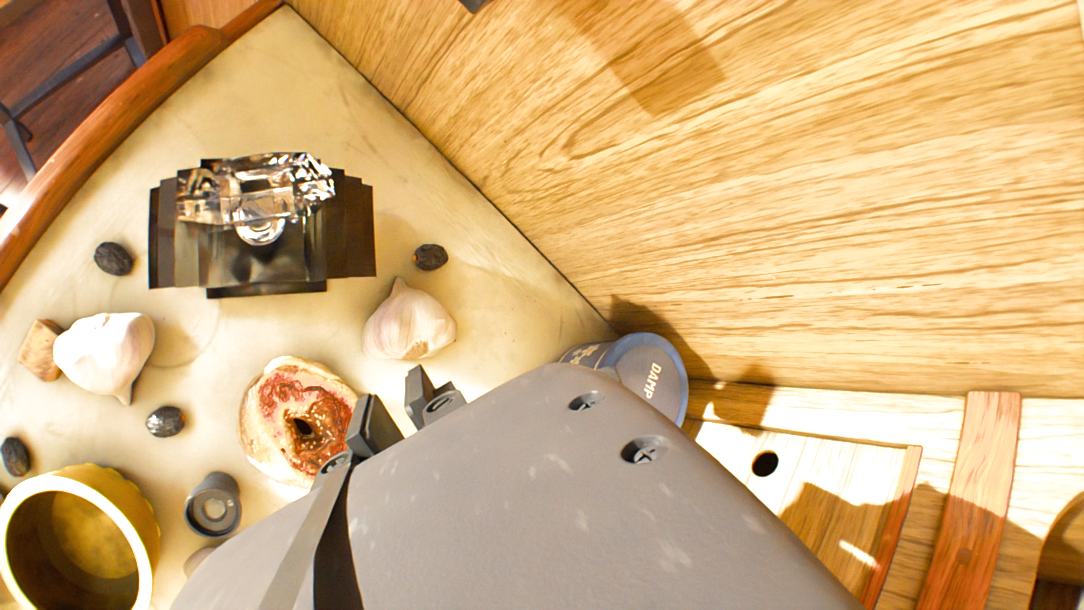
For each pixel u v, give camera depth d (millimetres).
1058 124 101
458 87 303
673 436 51
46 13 688
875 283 225
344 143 339
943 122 138
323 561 51
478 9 181
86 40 765
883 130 160
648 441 53
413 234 367
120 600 206
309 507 74
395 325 302
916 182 166
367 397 153
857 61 146
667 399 386
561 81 250
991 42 102
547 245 414
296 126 320
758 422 359
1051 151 110
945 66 122
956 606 157
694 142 233
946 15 108
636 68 215
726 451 371
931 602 169
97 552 217
